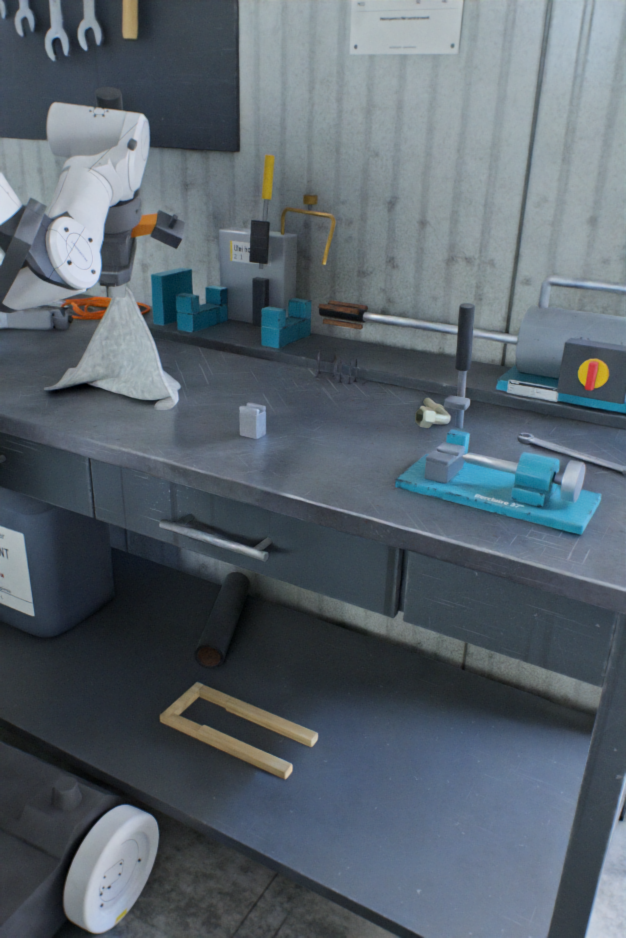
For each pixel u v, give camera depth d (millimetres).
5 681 1677
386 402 1293
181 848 1549
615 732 894
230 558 1099
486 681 1723
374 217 1553
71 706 1613
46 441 1160
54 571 1749
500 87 1360
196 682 1664
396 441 1139
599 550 867
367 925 1413
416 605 975
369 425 1195
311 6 1472
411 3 1380
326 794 1424
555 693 1725
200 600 1975
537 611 894
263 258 1569
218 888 1472
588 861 975
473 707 1646
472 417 1240
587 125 1315
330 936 1392
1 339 1571
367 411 1251
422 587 961
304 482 1004
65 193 962
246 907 1438
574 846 978
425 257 1530
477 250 1476
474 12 1340
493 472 1020
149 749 1511
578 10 1265
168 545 2172
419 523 912
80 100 1788
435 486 976
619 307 1388
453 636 963
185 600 1973
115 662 1745
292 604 2019
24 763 1480
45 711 1597
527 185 1394
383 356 1467
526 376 1310
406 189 1503
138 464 1082
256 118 1605
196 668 1734
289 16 1499
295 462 1061
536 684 1740
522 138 1371
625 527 918
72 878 1303
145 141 1060
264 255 1566
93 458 1124
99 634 1836
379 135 1493
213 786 1433
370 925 1413
